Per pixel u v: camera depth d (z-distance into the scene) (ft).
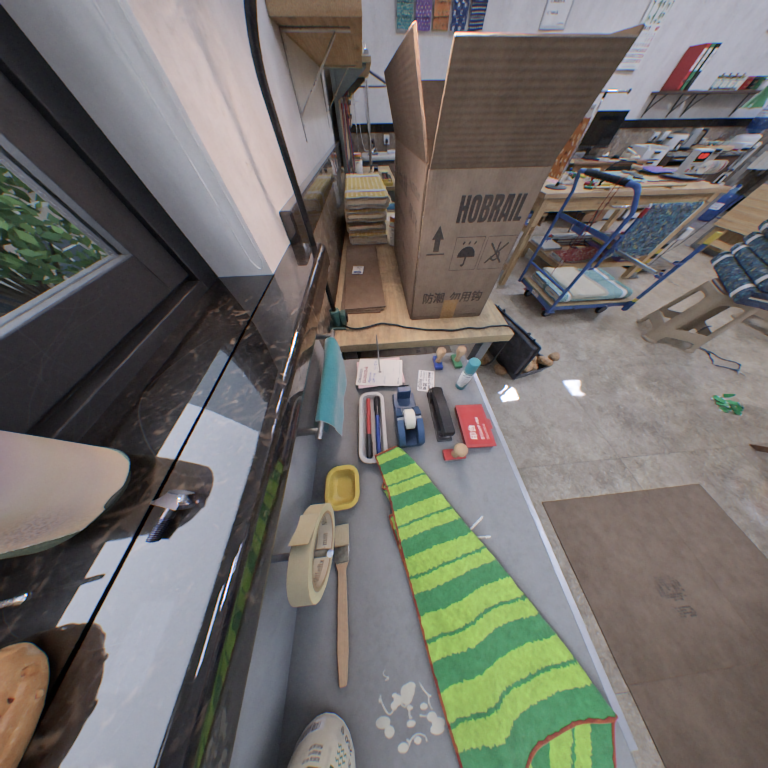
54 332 0.551
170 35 0.620
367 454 1.217
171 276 0.880
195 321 0.885
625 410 4.258
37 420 0.514
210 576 0.401
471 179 1.155
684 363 5.021
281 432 0.631
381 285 2.355
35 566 0.411
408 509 1.059
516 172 1.147
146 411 0.622
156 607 0.376
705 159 6.345
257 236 1.007
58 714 0.310
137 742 0.296
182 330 0.849
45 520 0.368
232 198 0.845
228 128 0.853
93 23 0.527
